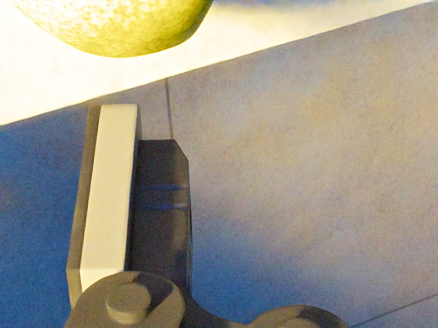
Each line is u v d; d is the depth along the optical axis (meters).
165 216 0.148
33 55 0.321
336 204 1.714
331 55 1.566
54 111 1.422
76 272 0.135
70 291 0.137
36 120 1.418
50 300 1.571
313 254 1.746
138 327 0.126
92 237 0.139
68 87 0.331
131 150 0.153
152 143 0.161
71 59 0.326
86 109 1.441
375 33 1.580
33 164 1.448
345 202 1.720
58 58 0.325
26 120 1.411
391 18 1.578
